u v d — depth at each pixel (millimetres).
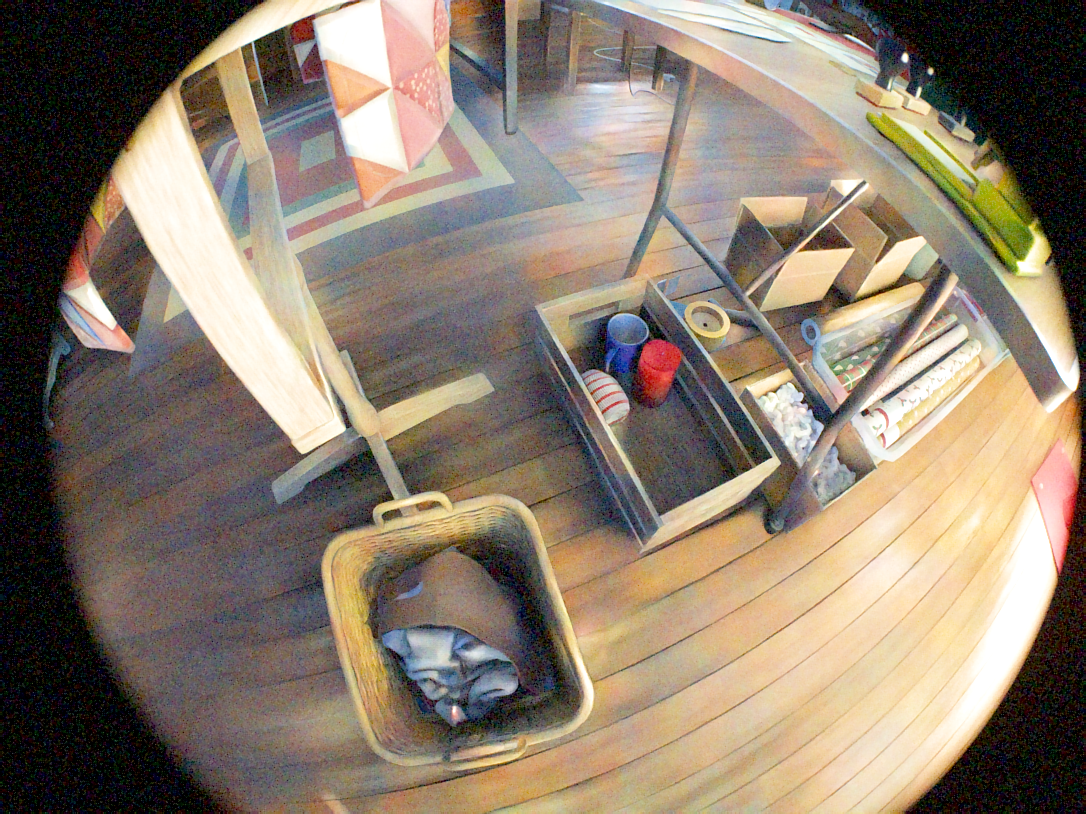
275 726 621
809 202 1381
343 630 544
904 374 924
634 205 1267
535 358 977
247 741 573
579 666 532
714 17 299
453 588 609
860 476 791
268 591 731
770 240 938
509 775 612
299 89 1950
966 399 1016
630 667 714
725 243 1211
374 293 1073
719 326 1017
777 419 827
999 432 969
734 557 808
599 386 878
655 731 657
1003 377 1081
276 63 2282
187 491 806
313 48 388
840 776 579
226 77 369
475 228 1191
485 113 1556
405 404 851
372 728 483
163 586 695
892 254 964
